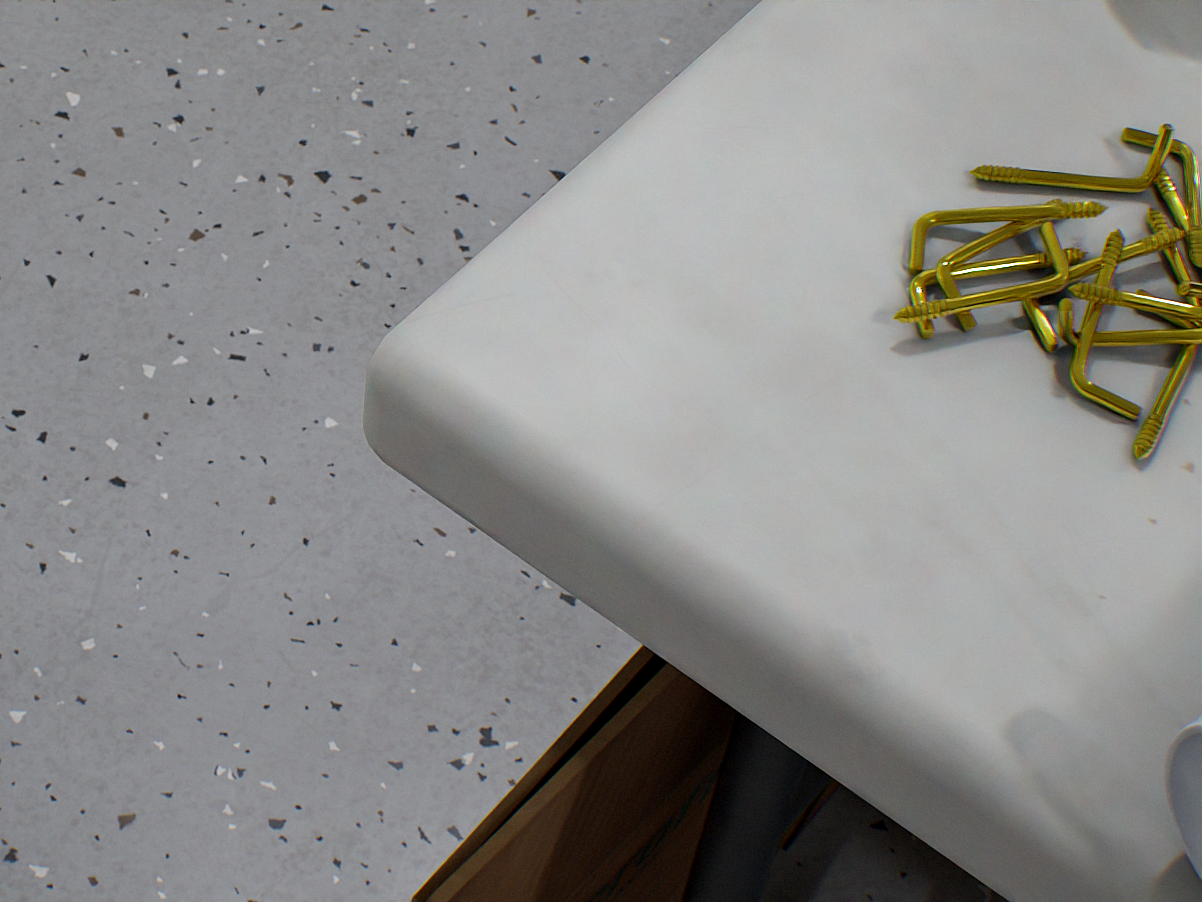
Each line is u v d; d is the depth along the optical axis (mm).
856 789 683
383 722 1508
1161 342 716
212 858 1459
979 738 651
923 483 695
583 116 1778
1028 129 769
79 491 1603
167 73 1803
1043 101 775
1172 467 697
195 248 1713
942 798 657
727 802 891
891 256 741
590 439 705
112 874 1453
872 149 764
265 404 1640
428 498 1599
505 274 738
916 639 667
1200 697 655
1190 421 706
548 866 844
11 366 1659
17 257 1710
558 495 701
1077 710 654
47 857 1460
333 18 1832
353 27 1827
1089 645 665
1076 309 729
